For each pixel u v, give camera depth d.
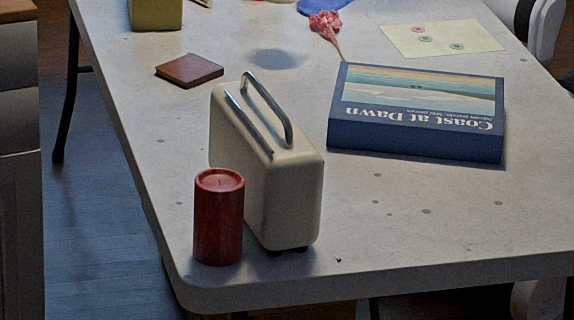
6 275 2.994
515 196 2.367
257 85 2.216
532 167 2.449
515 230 2.280
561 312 3.386
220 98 2.267
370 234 2.249
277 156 2.112
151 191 2.323
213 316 3.127
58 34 4.579
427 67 2.748
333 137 2.462
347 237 2.239
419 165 2.436
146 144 2.449
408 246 2.226
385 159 2.447
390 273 2.177
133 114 2.535
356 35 2.851
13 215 2.942
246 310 2.144
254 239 2.221
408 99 2.517
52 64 4.402
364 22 2.904
